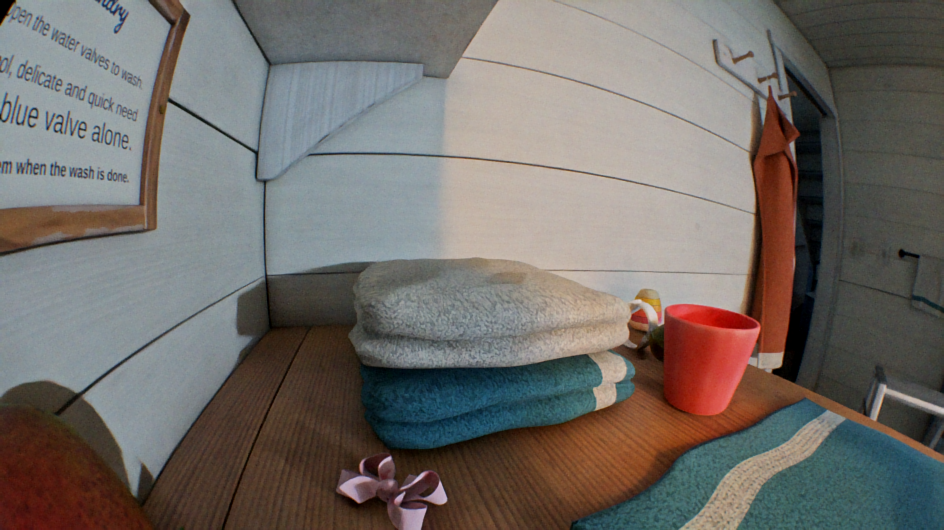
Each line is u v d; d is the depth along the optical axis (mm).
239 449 215
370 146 520
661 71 656
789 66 863
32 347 56
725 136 764
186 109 202
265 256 520
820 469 168
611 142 654
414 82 477
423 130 541
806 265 3351
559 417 275
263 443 229
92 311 112
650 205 717
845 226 1224
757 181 828
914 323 774
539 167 618
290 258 517
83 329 102
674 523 161
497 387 258
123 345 145
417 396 238
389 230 561
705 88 710
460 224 597
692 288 819
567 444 265
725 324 335
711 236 807
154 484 148
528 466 237
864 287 1128
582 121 625
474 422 254
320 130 440
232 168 338
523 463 241
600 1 571
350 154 527
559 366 290
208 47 199
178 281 230
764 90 775
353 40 365
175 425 201
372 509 184
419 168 553
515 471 231
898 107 624
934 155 473
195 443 205
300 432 254
